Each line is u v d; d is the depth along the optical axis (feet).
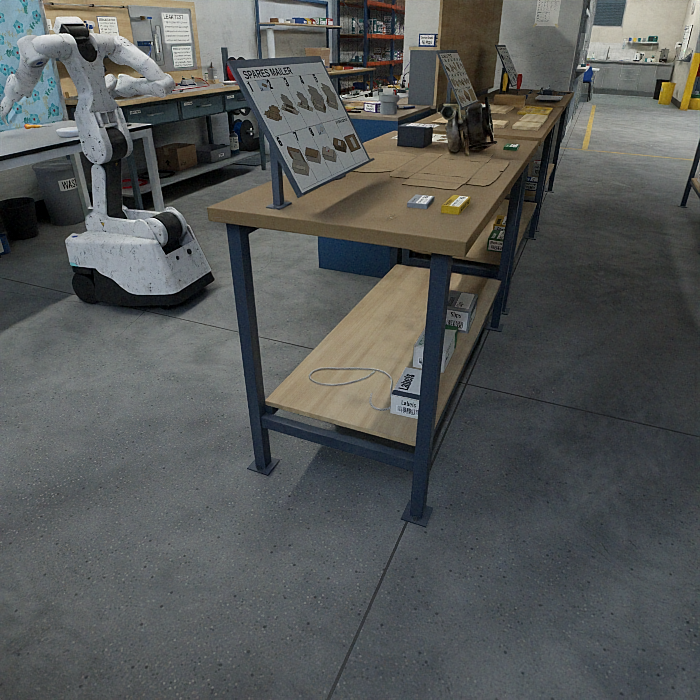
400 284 7.940
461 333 6.632
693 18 40.119
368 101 10.320
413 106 9.910
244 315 4.777
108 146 8.182
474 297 6.781
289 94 4.211
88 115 7.942
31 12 9.977
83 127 8.083
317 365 5.980
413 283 7.973
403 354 6.191
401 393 5.120
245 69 3.806
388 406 5.320
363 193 4.627
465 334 6.610
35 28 10.130
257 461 5.713
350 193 4.626
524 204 11.841
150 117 13.367
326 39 25.549
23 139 9.072
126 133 8.512
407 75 14.621
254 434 5.516
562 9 15.390
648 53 47.465
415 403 5.060
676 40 46.144
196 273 9.266
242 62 3.801
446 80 10.707
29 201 12.571
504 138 7.615
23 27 9.900
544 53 16.128
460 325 6.602
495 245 9.117
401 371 5.876
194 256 9.258
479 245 9.451
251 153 18.453
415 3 16.879
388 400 5.407
